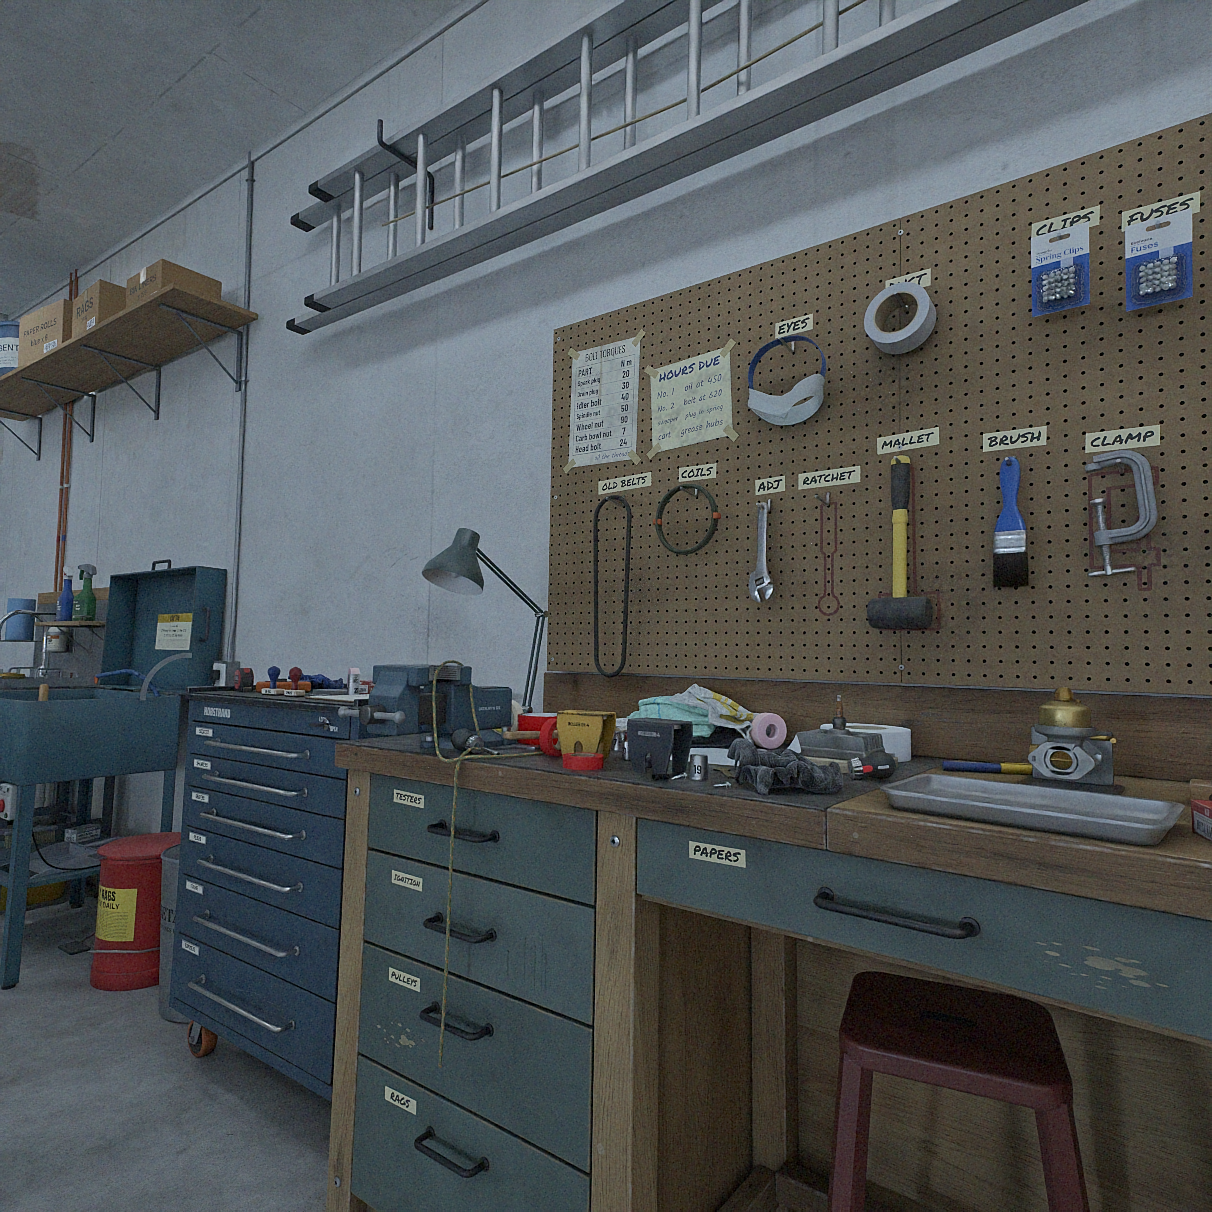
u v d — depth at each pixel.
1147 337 1.279
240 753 1.985
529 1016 1.236
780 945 1.523
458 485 2.334
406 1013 1.408
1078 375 1.332
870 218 1.622
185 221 3.511
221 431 3.218
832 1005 1.514
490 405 2.272
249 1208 1.568
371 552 2.570
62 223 3.759
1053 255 1.316
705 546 1.745
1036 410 1.366
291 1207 1.569
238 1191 1.615
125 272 3.866
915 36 1.448
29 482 4.485
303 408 2.864
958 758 1.425
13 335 3.880
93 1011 2.393
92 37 2.633
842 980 1.505
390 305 2.587
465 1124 1.303
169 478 3.470
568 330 2.033
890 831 0.897
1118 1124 1.243
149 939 2.563
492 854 1.306
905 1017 1.071
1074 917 0.809
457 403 2.359
